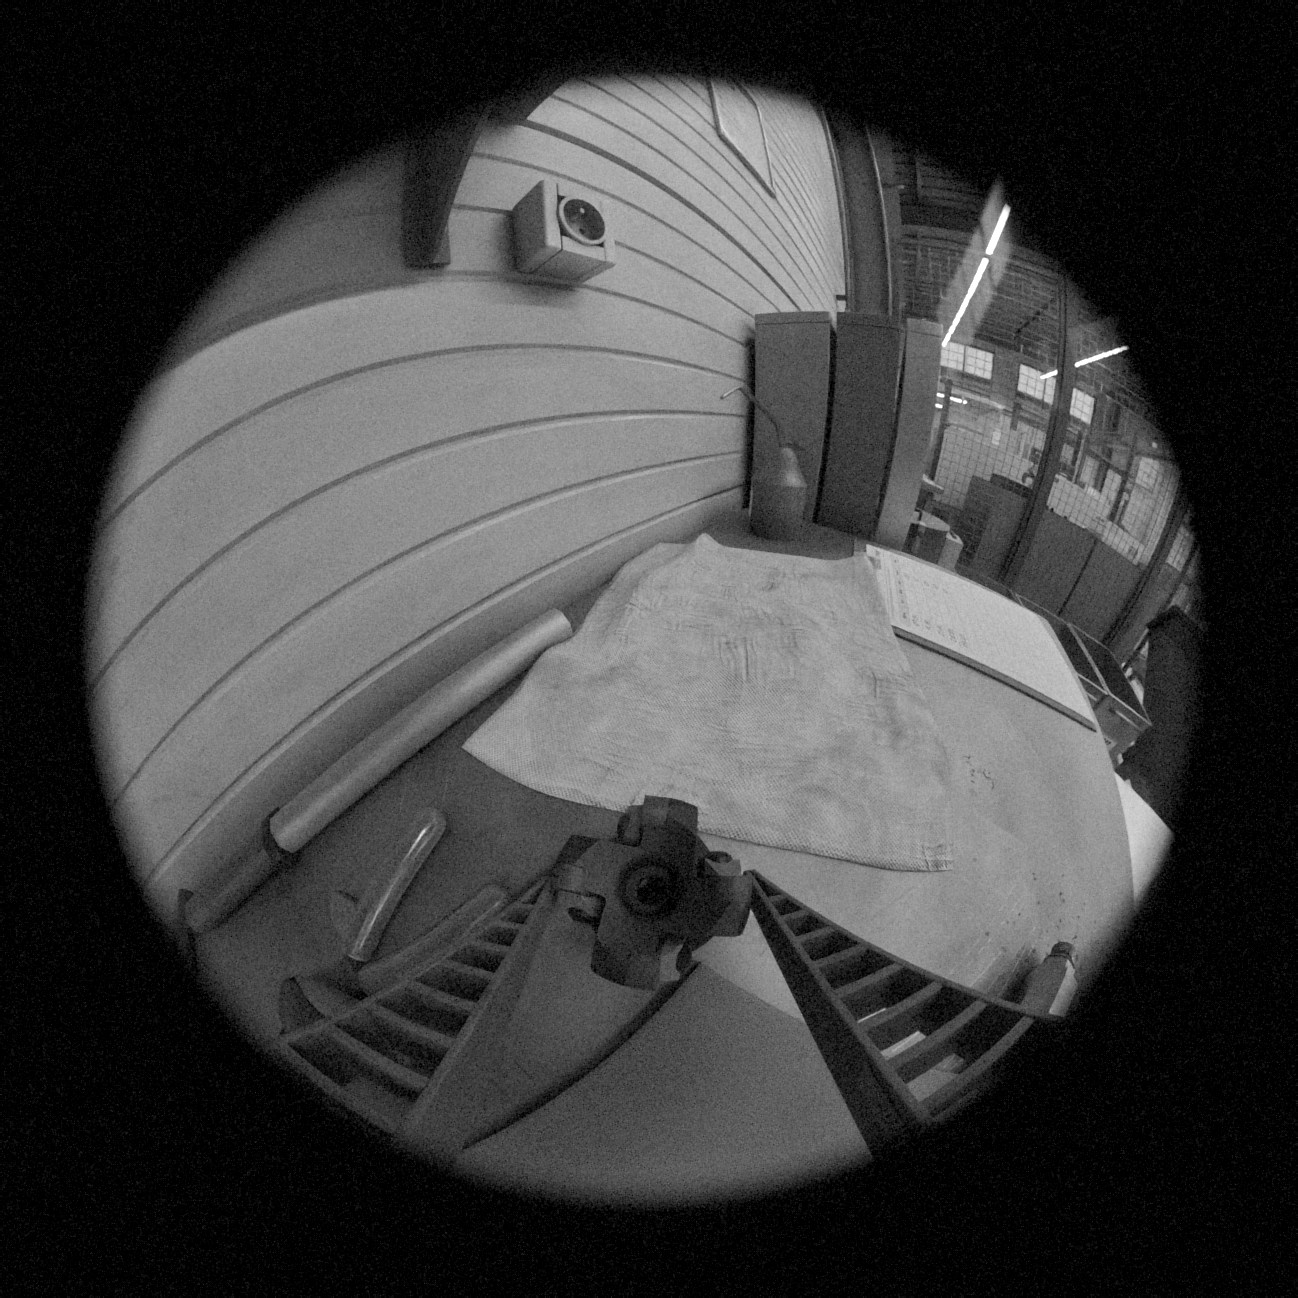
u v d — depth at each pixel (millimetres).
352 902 70
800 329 264
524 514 221
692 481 374
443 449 152
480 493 186
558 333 160
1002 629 190
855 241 449
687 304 222
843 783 124
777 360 316
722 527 408
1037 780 83
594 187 78
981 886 61
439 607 195
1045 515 636
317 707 135
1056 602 732
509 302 121
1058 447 406
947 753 121
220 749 71
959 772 110
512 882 102
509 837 119
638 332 207
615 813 129
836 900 84
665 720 168
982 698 142
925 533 807
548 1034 52
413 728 145
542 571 261
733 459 433
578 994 66
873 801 113
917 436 253
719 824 120
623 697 183
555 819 127
